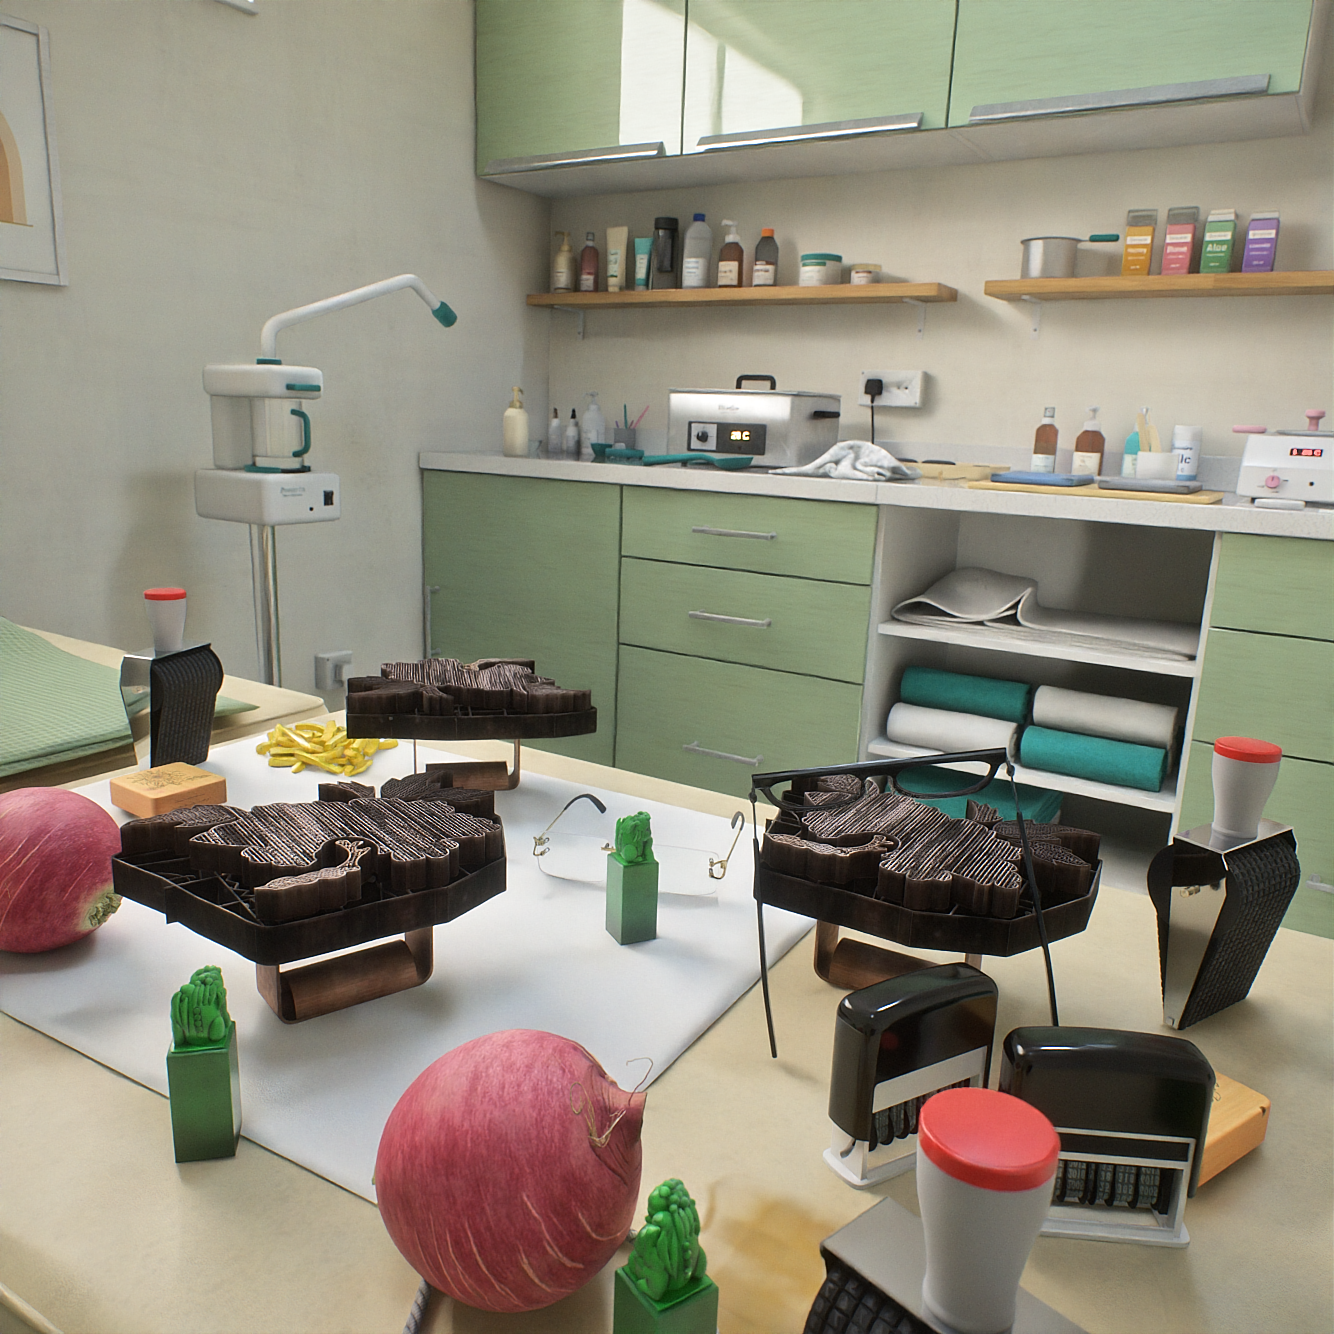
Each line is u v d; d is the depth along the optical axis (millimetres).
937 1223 266
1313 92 2013
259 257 2277
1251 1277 441
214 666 981
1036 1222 260
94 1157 485
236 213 2217
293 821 606
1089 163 2297
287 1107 522
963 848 604
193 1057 471
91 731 1023
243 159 2212
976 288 2462
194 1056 471
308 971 605
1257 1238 463
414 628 2825
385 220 2542
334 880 537
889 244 2548
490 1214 371
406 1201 384
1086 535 2417
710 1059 576
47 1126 505
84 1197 461
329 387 2480
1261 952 638
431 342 2722
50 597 2018
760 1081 559
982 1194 255
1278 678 1819
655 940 700
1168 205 2234
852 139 2253
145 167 2045
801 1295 421
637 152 2470
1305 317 2144
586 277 2892
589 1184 383
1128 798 2009
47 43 1852
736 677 2371
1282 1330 416
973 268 2458
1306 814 1832
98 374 2030
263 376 1910
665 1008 621
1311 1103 558
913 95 2154
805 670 2280
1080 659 2011
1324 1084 575
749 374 2794
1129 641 2012
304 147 2328
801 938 713
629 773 1029
